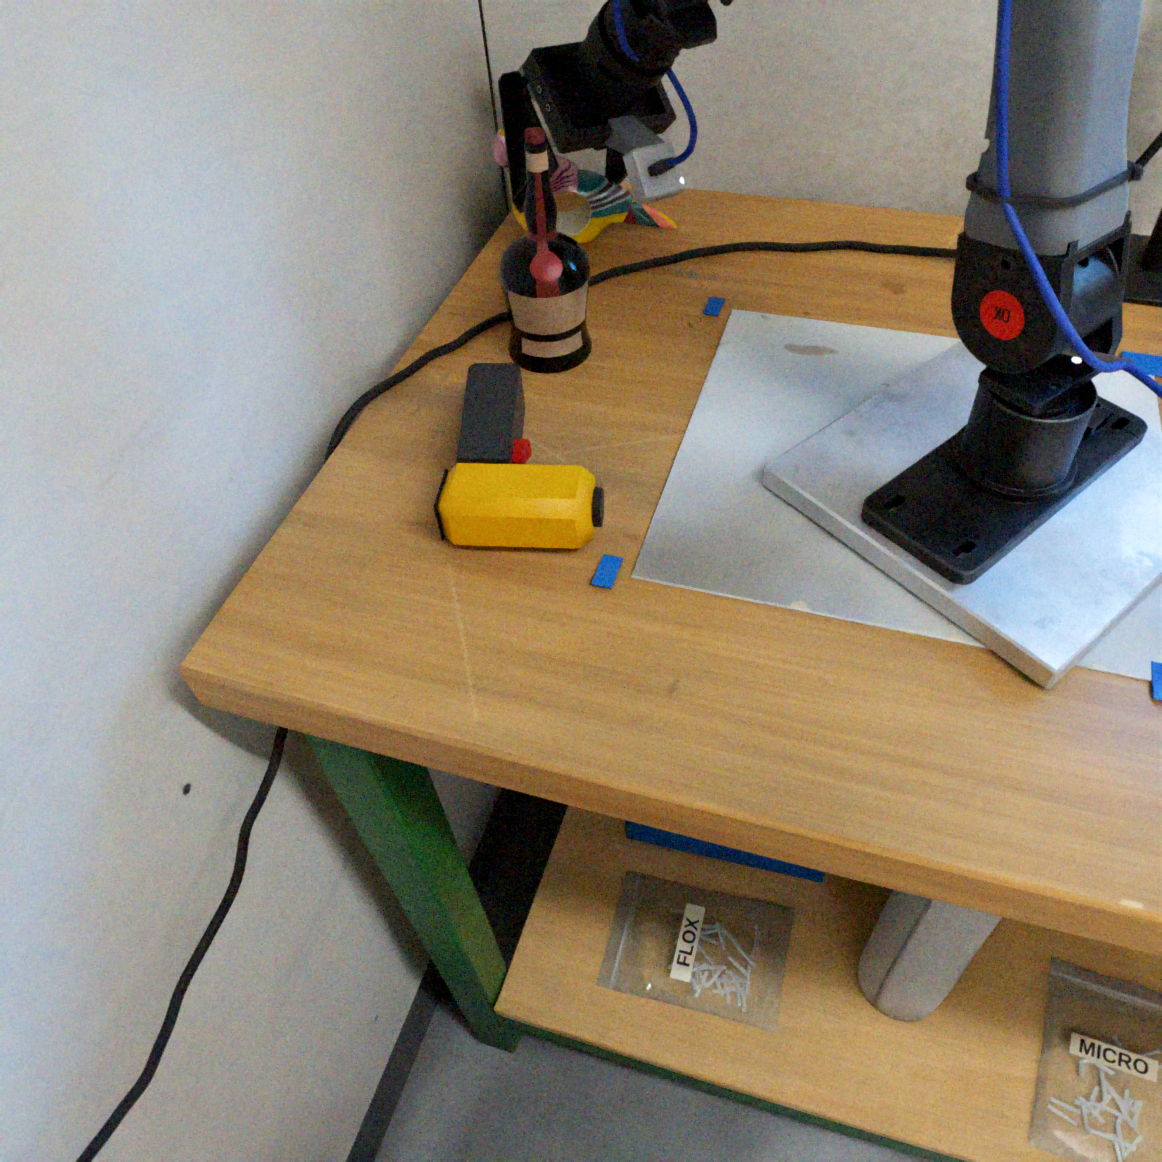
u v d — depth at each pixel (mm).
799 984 1007
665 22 574
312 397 668
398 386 674
